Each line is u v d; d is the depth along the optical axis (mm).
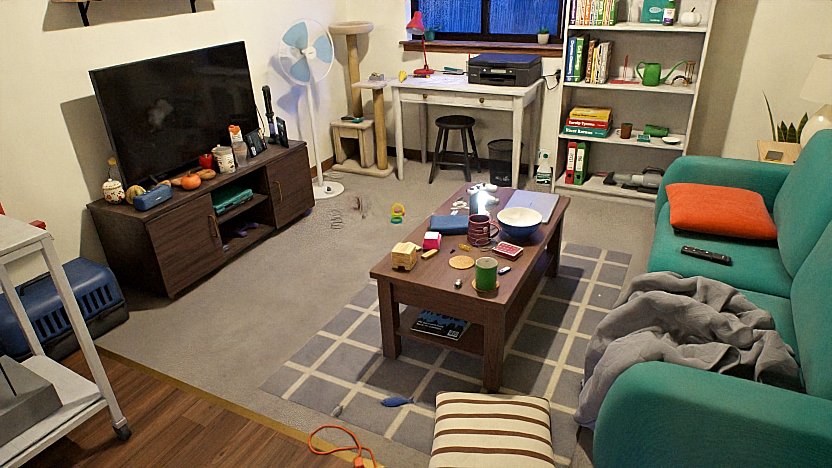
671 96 3380
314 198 3784
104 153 2638
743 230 2136
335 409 1967
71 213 2544
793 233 1908
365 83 3889
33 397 1667
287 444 1863
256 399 2062
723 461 1207
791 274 1875
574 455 1780
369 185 4000
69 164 2494
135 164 2597
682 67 3283
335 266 2949
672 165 2627
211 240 2790
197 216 2678
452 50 3928
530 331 2370
